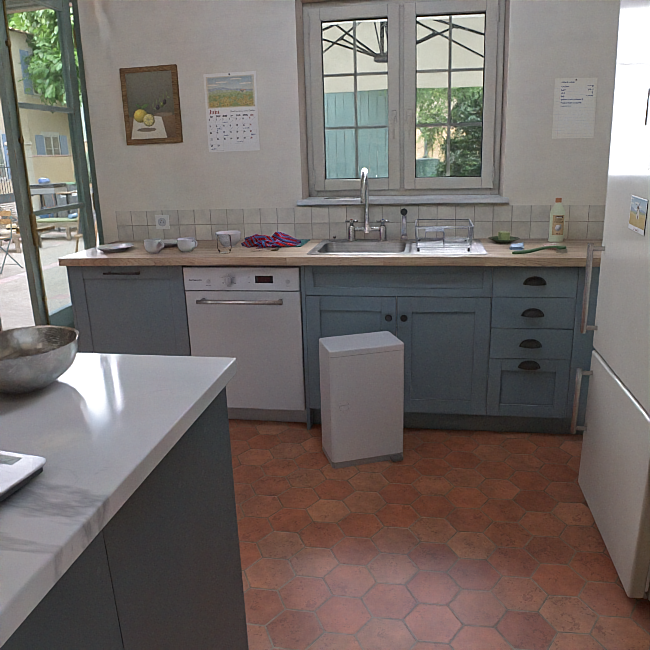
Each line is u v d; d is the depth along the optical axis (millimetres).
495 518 2301
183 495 1183
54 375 1241
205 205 3464
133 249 3239
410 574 2008
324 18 3227
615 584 1913
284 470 2710
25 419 1121
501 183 3261
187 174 3430
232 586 1498
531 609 1826
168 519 1113
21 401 1207
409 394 2962
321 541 2199
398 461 2759
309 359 2997
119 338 3151
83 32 3298
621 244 1949
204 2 3151
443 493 2486
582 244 2975
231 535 1486
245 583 1988
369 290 2849
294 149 3293
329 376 2597
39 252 3049
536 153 3094
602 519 2085
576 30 2901
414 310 2840
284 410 3187
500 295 2754
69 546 761
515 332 2790
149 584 1035
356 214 3335
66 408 1168
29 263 2991
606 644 1675
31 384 1214
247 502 2464
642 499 1705
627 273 1886
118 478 904
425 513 2351
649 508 1699
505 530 2224
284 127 3268
